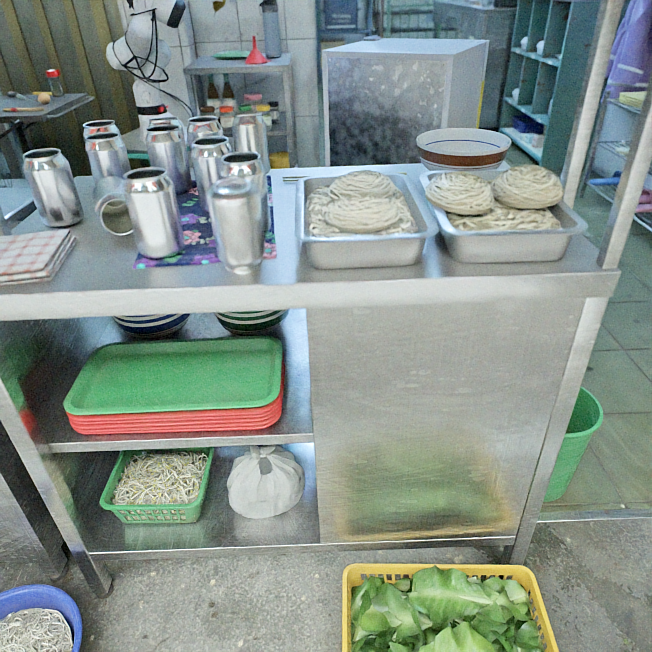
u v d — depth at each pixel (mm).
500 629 884
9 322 806
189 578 1114
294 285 667
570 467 1175
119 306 678
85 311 681
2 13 2743
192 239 781
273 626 1026
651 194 2517
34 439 827
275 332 1124
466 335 725
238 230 645
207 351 987
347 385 771
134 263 719
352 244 668
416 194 782
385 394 783
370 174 789
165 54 2140
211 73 2424
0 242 756
